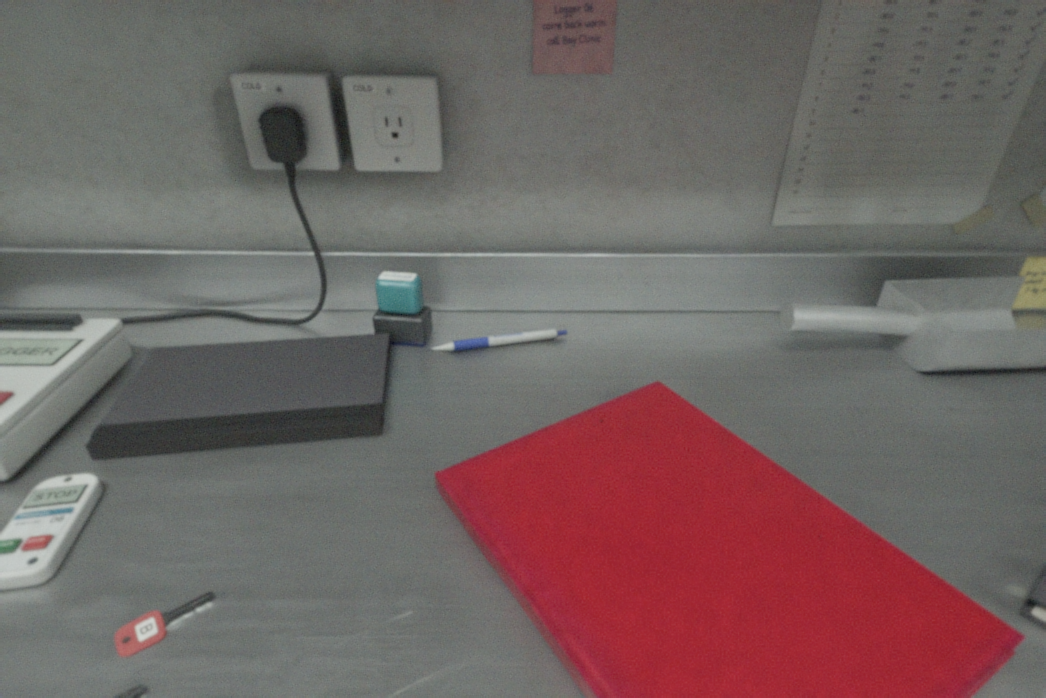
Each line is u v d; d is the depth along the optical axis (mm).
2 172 658
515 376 597
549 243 699
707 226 690
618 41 593
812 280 688
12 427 476
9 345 551
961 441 523
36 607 389
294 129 577
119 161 651
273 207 677
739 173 659
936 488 477
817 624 360
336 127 616
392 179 661
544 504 434
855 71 608
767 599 373
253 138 604
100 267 676
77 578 406
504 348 640
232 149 645
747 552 401
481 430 529
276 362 583
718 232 694
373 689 344
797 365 616
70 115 628
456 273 681
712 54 600
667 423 511
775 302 702
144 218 683
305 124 598
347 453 504
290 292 692
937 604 373
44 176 660
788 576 387
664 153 648
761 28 589
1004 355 580
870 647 349
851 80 612
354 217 683
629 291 693
